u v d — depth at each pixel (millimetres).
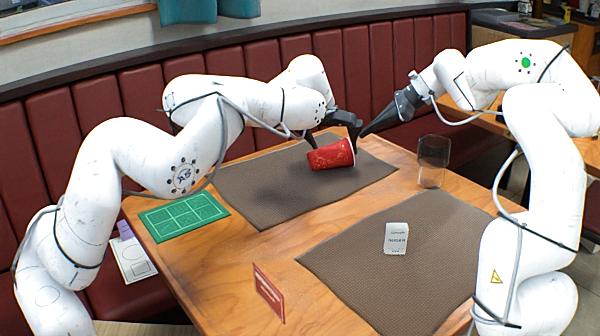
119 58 1272
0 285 1134
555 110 559
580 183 530
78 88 1223
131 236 1360
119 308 1103
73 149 1263
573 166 524
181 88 645
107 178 583
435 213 968
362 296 751
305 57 907
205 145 603
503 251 546
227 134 620
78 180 560
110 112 1307
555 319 567
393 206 994
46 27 1135
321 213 981
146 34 1381
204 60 1475
